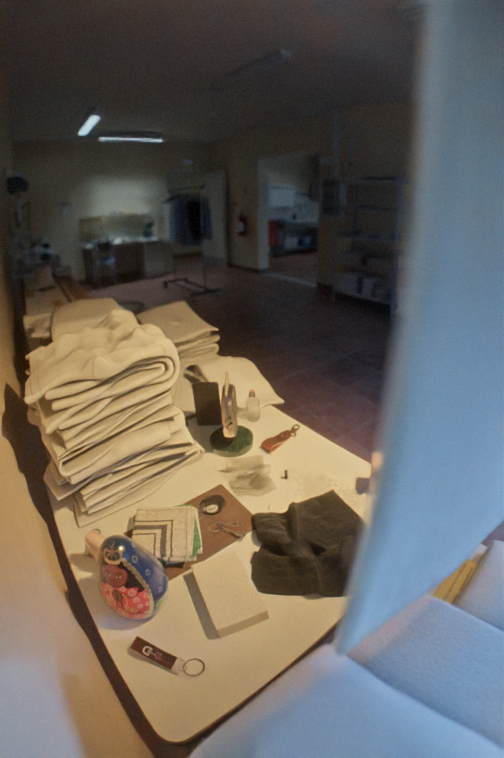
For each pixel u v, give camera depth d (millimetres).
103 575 366
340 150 4870
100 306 1222
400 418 122
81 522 565
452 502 202
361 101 4202
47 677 156
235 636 405
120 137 5216
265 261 6860
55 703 135
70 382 558
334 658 222
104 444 607
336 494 736
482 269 142
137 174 6240
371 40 2391
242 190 6686
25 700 105
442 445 160
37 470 800
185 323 1528
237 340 3541
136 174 6225
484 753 116
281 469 818
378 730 146
